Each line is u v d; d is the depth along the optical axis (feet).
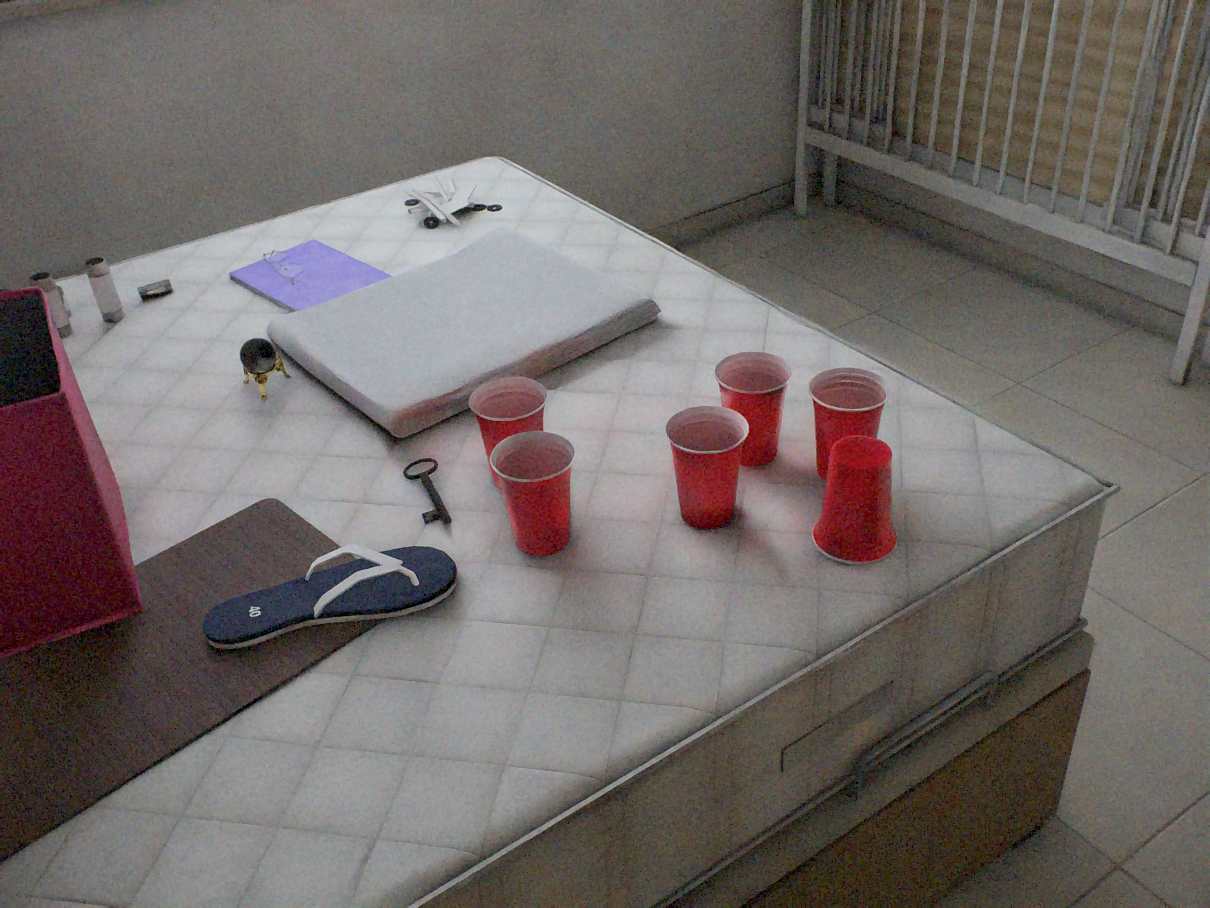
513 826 3.396
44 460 3.786
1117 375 8.755
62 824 3.491
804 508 4.509
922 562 4.215
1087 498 4.511
